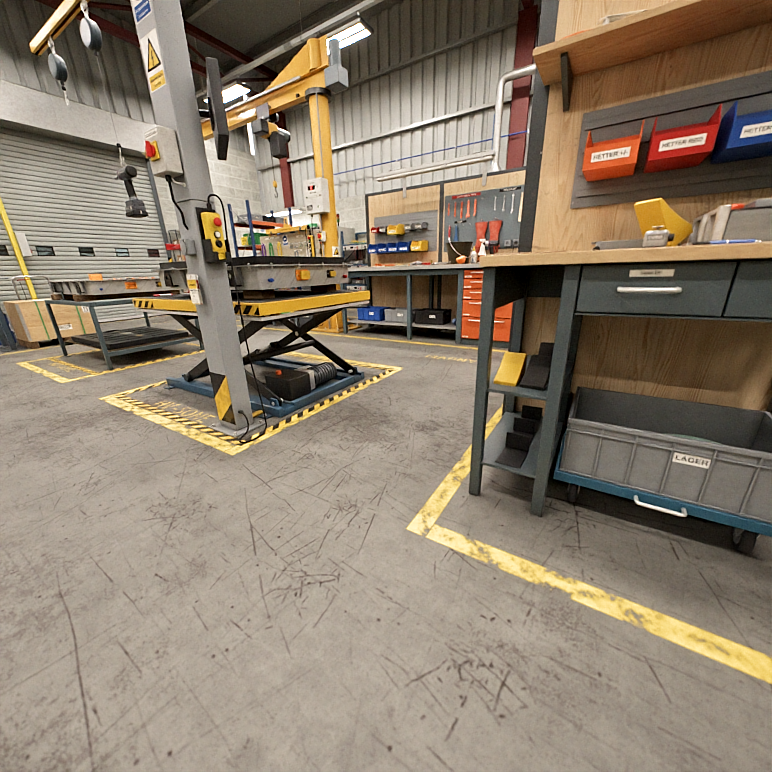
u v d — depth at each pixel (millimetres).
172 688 752
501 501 1315
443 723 680
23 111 5274
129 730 685
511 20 5480
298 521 1244
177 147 1480
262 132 4728
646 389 1424
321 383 2649
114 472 1595
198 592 978
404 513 1267
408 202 4544
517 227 3928
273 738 666
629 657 783
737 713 681
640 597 922
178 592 980
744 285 779
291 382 2325
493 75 5900
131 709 718
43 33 1917
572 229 1396
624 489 1116
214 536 1185
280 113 8316
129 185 1933
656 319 1337
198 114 1517
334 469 1562
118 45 6548
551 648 807
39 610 940
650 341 1368
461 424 1968
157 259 7527
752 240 775
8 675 787
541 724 674
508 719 683
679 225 1003
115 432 2007
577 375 1550
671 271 839
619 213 1301
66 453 1783
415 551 1096
